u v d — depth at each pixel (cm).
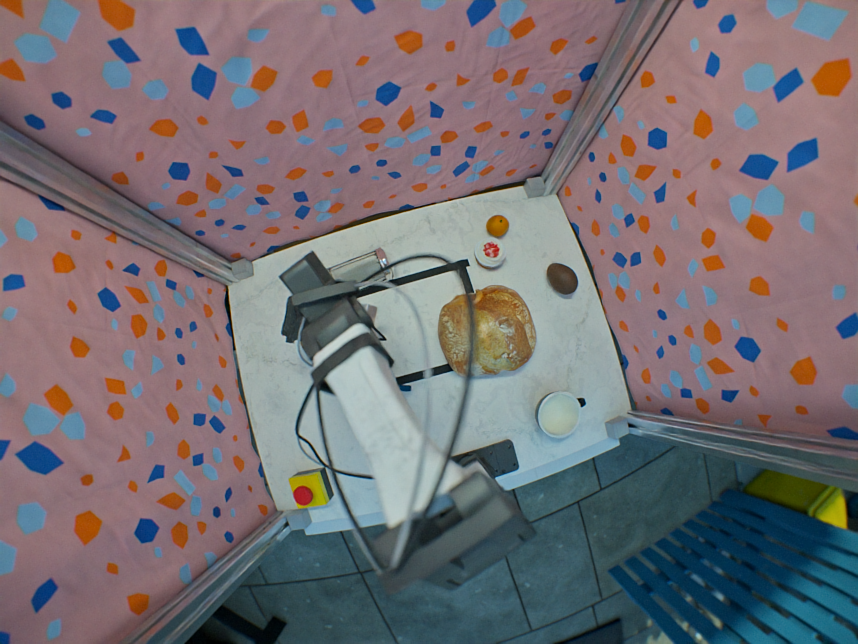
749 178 23.1
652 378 52.4
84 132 20.7
